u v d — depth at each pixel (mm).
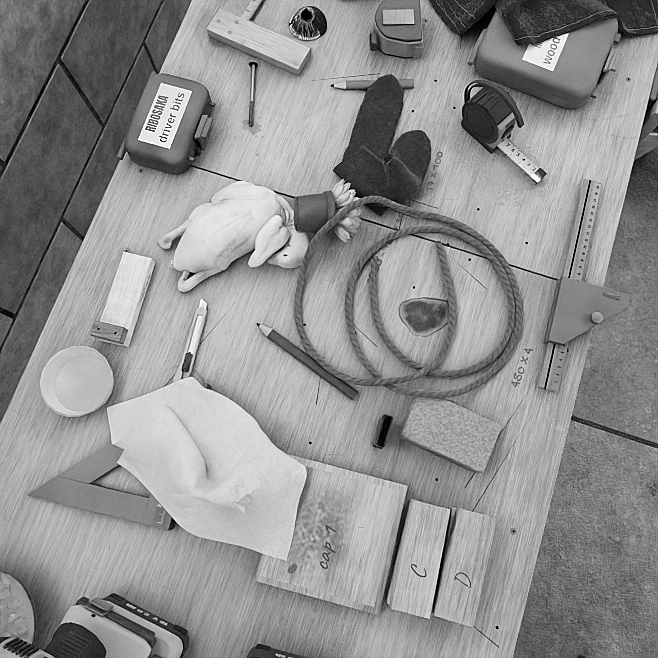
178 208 826
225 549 728
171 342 784
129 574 721
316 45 884
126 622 656
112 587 718
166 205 827
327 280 804
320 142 849
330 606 714
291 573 701
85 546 728
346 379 760
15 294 1187
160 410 735
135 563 724
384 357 781
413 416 737
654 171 1781
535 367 778
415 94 866
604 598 1519
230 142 848
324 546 708
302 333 778
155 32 1390
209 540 730
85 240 815
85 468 742
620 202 830
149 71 1422
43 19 1017
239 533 698
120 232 818
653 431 1612
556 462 752
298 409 765
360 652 703
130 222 821
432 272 807
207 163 841
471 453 727
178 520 704
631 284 1703
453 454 727
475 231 810
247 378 774
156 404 755
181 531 732
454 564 687
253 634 707
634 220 1744
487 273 806
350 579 700
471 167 840
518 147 847
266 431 759
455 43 885
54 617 710
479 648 704
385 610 713
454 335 787
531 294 800
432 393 735
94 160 1312
